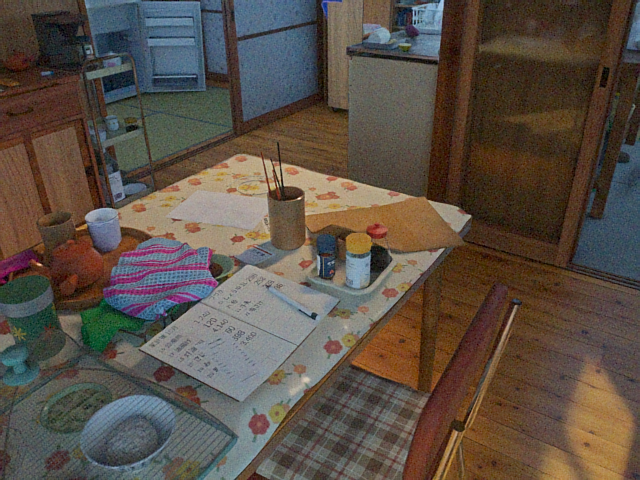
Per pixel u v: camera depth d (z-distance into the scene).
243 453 0.720
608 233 2.660
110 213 1.187
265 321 0.942
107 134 2.776
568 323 2.053
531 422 1.640
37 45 2.582
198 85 5.157
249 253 1.169
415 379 1.810
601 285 2.270
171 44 4.855
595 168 2.229
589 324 2.045
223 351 0.874
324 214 1.323
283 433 0.769
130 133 2.706
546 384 1.777
